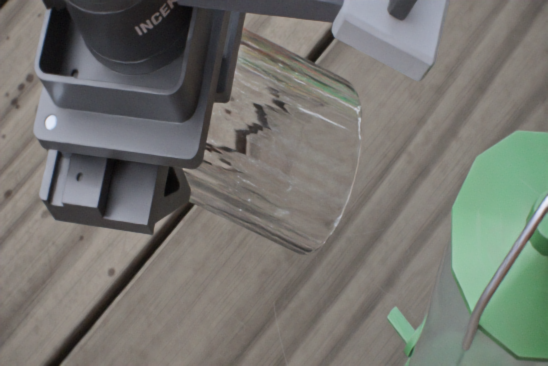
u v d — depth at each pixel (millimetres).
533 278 492
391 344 721
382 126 752
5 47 759
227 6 537
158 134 559
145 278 728
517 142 512
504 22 769
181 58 568
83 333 730
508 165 507
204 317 723
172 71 567
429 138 751
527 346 493
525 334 493
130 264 731
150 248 736
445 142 750
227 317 723
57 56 576
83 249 731
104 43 556
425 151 749
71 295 725
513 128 753
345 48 763
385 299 727
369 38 508
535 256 491
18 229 733
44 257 730
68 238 732
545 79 761
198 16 553
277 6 523
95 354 717
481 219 501
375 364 719
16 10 765
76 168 583
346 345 721
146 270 729
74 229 734
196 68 555
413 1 493
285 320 724
